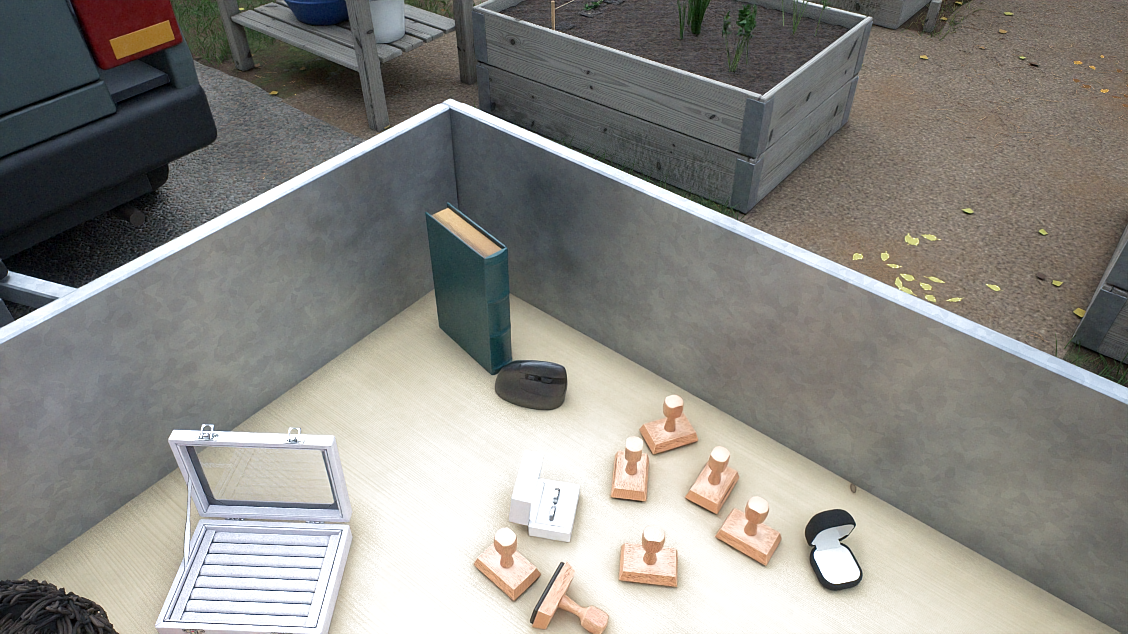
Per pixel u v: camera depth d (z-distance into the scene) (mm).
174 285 1018
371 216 1245
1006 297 2336
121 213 2242
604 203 1172
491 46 2992
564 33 2759
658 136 2717
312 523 1061
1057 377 870
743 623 997
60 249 2544
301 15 3244
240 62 3488
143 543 1065
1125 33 3751
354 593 1018
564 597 986
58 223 2098
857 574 1031
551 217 1264
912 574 1050
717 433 1218
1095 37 3720
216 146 3024
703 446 1200
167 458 1134
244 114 3213
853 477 1146
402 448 1188
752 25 2533
